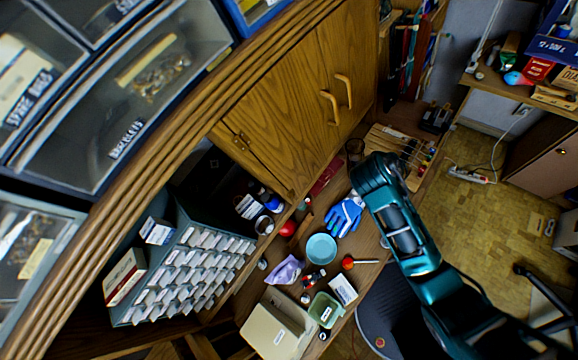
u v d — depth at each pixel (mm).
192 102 229
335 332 564
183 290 437
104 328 324
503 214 1039
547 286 742
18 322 173
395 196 270
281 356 507
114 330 336
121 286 309
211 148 603
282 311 629
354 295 560
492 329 167
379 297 905
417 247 269
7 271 182
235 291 720
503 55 661
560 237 840
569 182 763
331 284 596
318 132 503
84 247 197
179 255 378
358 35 422
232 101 270
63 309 200
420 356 525
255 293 698
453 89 1203
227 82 249
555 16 439
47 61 137
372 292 924
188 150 255
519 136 1098
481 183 1152
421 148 709
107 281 327
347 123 615
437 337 224
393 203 274
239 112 290
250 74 270
